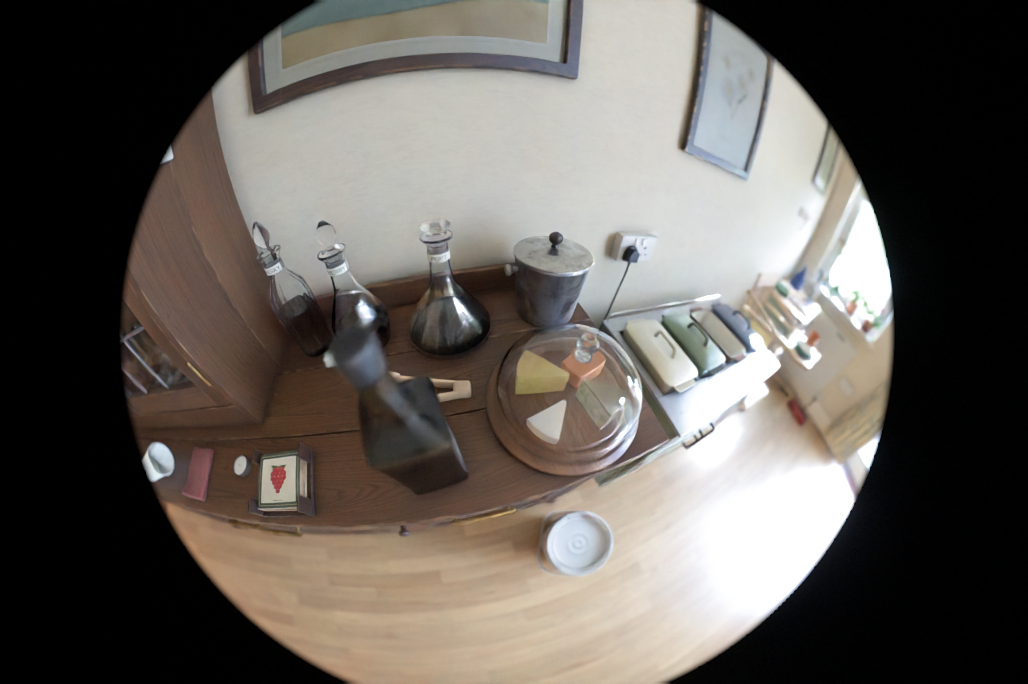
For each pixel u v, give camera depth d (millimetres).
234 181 264
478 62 273
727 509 851
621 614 583
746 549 652
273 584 487
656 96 367
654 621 521
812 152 462
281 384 401
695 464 1075
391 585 669
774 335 792
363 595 604
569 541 714
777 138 435
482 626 578
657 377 613
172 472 182
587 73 326
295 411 364
